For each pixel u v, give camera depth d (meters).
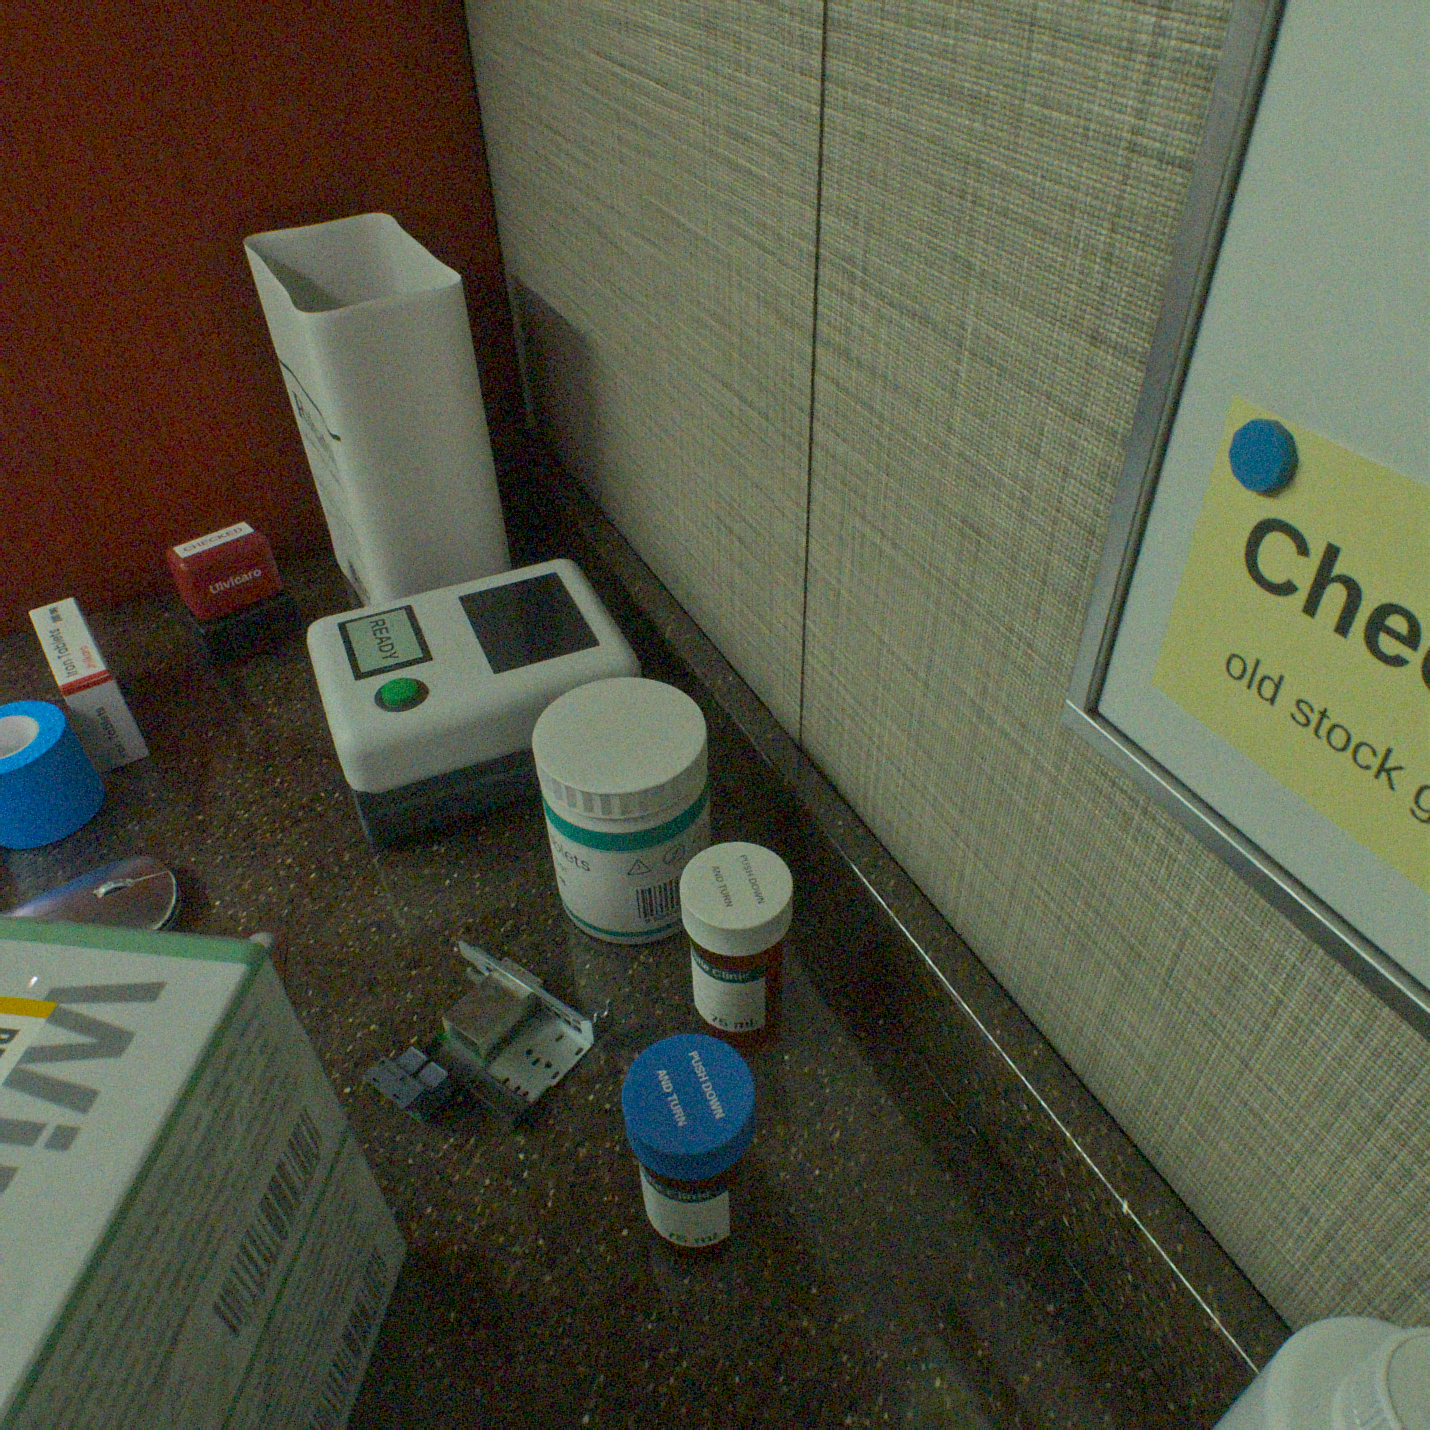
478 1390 0.368
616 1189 0.418
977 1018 0.404
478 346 0.725
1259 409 0.220
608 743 0.457
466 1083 0.447
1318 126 0.192
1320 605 0.222
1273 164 0.201
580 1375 0.371
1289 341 0.210
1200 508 0.242
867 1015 0.473
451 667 0.539
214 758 0.604
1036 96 0.262
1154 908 0.320
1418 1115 0.257
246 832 0.561
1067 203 0.264
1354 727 0.224
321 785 0.586
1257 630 0.238
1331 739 0.230
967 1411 0.360
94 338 0.622
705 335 0.469
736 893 0.417
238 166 0.605
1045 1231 0.403
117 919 0.502
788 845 0.518
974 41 0.275
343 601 0.713
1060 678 0.326
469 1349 0.377
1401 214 0.184
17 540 0.667
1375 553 0.207
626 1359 0.374
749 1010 0.445
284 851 0.551
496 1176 0.423
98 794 0.575
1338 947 0.243
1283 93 0.195
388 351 0.550
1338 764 0.230
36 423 0.634
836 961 0.494
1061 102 0.256
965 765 0.390
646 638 0.616
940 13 0.282
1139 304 0.255
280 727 0.622
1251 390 0.221
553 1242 0.404
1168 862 0.308
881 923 0.450
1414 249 0.184
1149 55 0.231
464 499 0.617
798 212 0.370
